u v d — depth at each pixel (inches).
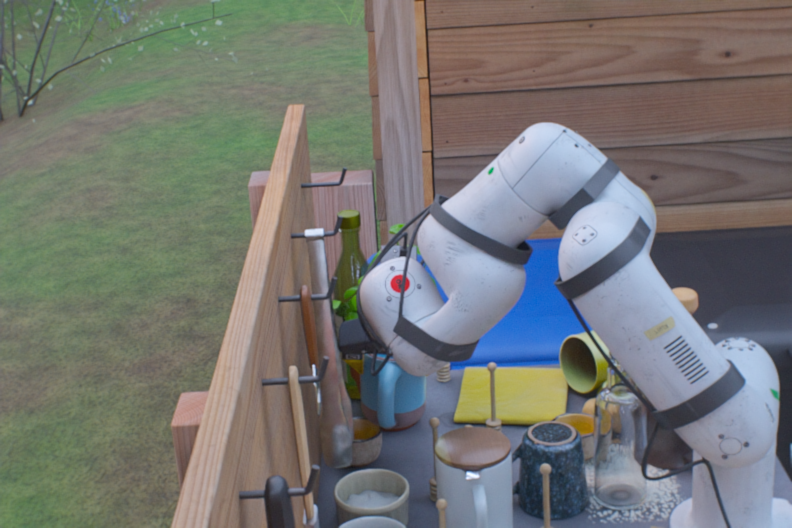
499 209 48.47
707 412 44.80
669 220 101.13
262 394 43.02
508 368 73.13
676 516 53.22
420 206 100.36
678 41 95.77
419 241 50.96
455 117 97.93
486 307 49.36
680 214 100.97
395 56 95.93
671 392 45.07
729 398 44.65
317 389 50.79
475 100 97.48
